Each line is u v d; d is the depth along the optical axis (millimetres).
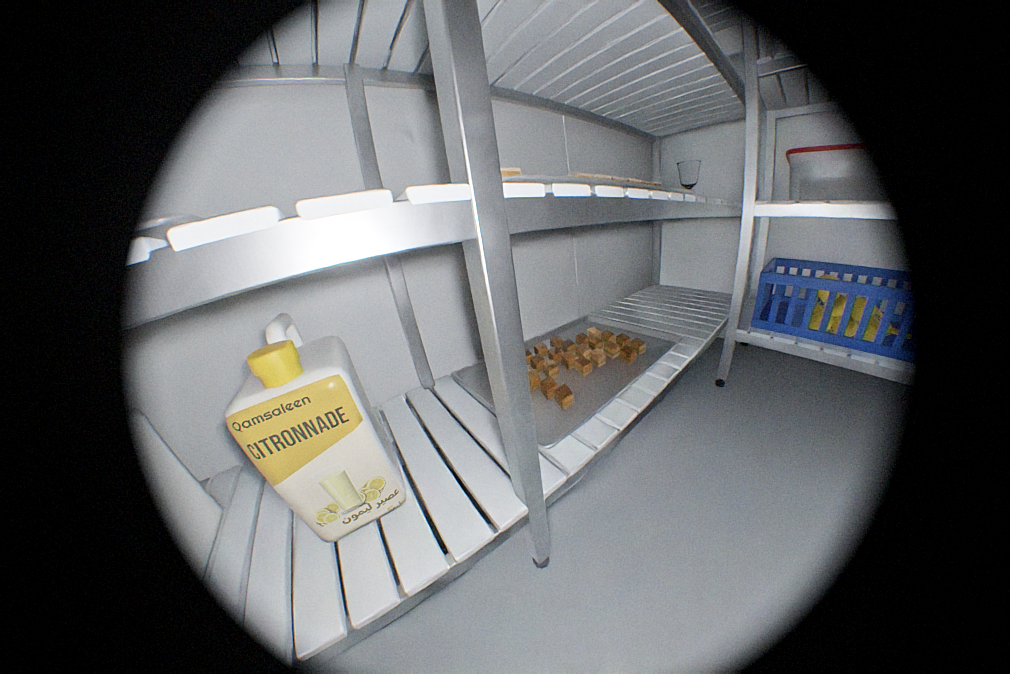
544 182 262
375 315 547
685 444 600
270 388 214
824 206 426
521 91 561
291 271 120
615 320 865
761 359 870
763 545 347
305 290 449
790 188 540
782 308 750
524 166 675
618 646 276
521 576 392
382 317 558
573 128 740
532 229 211
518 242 730
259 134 331
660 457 581
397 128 466
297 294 442
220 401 388
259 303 403
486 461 391
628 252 1086
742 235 591
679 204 369
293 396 216
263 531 282
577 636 298
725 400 714
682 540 398
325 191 425
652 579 352
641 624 296
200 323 347
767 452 516
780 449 513
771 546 341
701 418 669
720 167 852
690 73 478
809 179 478
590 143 800
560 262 850
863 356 442
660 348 642
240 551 251
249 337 404
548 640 298
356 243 137
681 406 730
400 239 152
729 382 787
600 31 355
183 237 85
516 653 286
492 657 283
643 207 306
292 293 436
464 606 352
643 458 589
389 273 500
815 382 687
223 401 391
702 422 655
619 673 246
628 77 513
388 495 301
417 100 470
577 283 928
